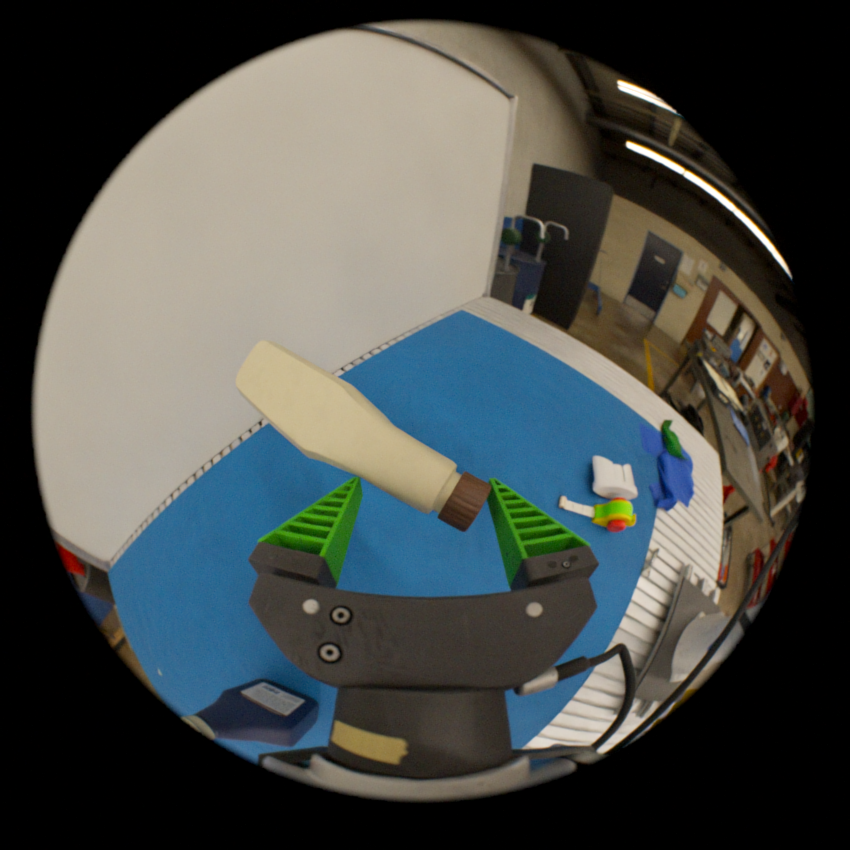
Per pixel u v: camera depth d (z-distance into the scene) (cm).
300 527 10.5
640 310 398.8
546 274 246.6
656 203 332.9
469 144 40.1
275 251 32.2
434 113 27.1
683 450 46.7
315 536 10.7
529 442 50.0
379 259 50.9
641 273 345.6
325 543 9.6
